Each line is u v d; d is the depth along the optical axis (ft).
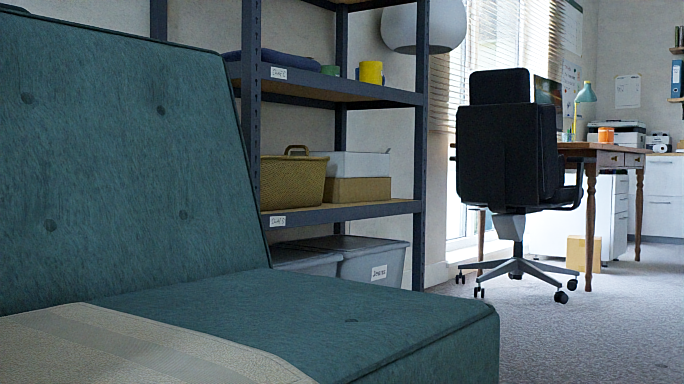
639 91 18.000
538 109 8.748
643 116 17.960
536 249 13.236
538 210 9.986
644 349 6.965
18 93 3.044
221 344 2.153
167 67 3.793
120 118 3.415
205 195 3.758
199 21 6.190
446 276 10.822
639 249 13.303
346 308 2.989
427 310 2.863
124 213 3.269
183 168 3.674
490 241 13.850
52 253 2.928
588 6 17.690
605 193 12.374
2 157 2.836
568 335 7.497
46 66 3.155
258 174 4.993
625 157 11.691
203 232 3.675
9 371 1.876
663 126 17.661
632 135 16.788
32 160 2.946
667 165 16.203
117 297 3.031
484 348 2.978
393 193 9.357
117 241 3.184
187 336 2.245
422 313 2.810
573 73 16.580
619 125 16.974
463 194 9.591
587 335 7.508
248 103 4.910
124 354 2.052
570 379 5.963
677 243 16.263
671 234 16.199
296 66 5.519
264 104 6.997
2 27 3.023
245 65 4.916
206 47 6.276
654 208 16.418
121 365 1.943
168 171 3.583
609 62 18.460
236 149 4.075
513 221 9.391
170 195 3.566
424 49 7.149
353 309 2.982
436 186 10.490
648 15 17.798
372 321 2.683
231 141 4.056
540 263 10.071
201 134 3.856
